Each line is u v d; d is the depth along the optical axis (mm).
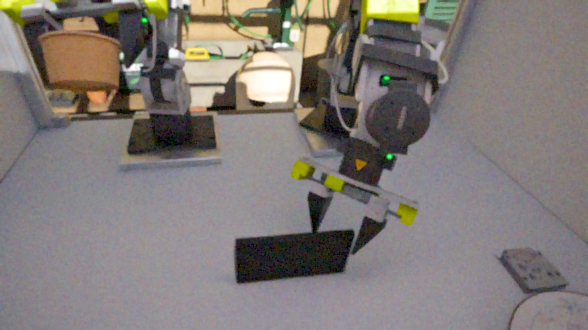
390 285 458
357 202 595
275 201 580
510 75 678
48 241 473
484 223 574
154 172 619
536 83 623
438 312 430
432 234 544
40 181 574
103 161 634
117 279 433
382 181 651
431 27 1536
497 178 689
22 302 396
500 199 632
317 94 2599
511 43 669
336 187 390
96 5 336
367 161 378
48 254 455
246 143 724
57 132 703
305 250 420
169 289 428
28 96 661
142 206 545
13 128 614
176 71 593
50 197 545
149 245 482
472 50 773
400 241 526
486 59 735
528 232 564
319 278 459
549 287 462
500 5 687
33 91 657
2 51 593
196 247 486
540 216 600
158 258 465
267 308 417
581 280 487
